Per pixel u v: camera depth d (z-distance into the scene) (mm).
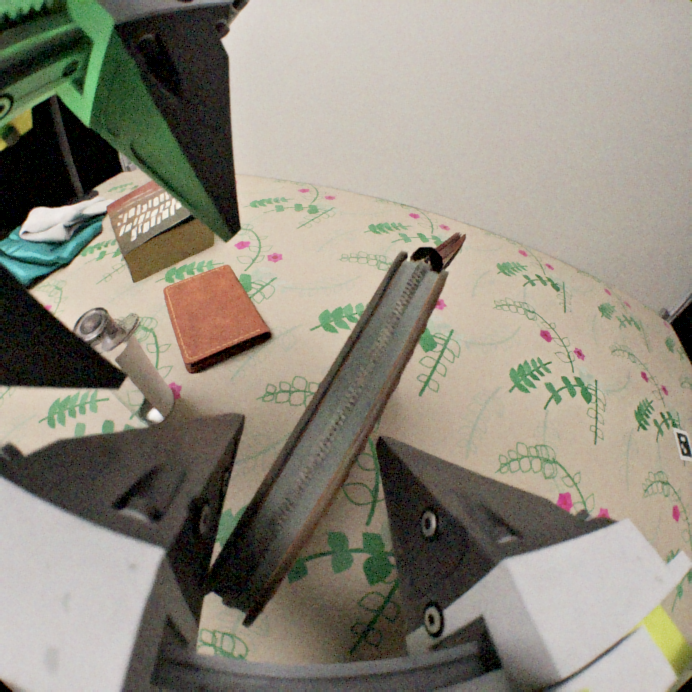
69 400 181
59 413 171
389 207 441
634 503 164
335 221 390
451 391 232
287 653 104
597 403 236
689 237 267
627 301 384
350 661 104
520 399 233
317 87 343
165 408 182
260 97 371
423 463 75
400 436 204
